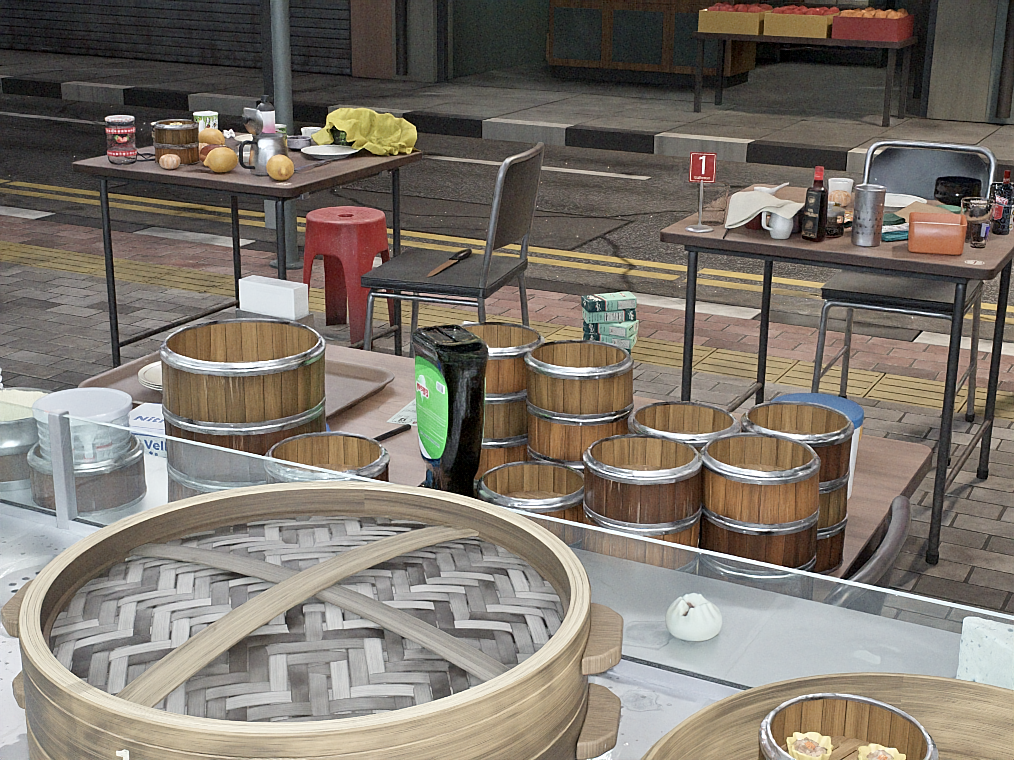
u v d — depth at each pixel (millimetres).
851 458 1948
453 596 1211
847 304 4269
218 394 1583
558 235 7051
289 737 991
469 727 1037
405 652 1124
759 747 1195
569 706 1135
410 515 1398
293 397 1612
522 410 1850
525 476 1778
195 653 1103
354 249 5166
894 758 1118
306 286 2571
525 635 1170
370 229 5183
